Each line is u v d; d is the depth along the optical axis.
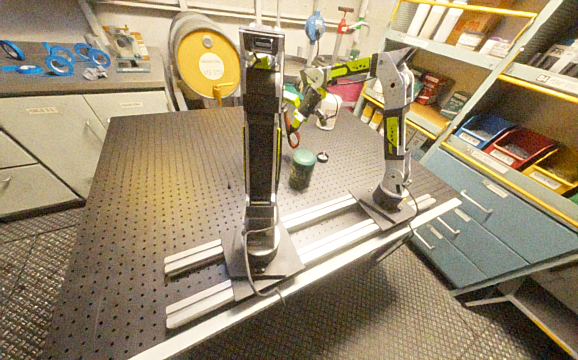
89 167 1.222
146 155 0.762
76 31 1.174
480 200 1.007
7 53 0.995
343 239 0.561
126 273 0.465
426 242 1.347
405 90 0.453
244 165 0.352
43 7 1.065
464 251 1.140
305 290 1.219
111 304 0.419
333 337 1.068
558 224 0.793
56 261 1.159
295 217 0.595
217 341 0.995
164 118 0.967
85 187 1.299
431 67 1.406
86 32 1.194
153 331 0.397
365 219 0.674
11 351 0.882
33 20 1.080
